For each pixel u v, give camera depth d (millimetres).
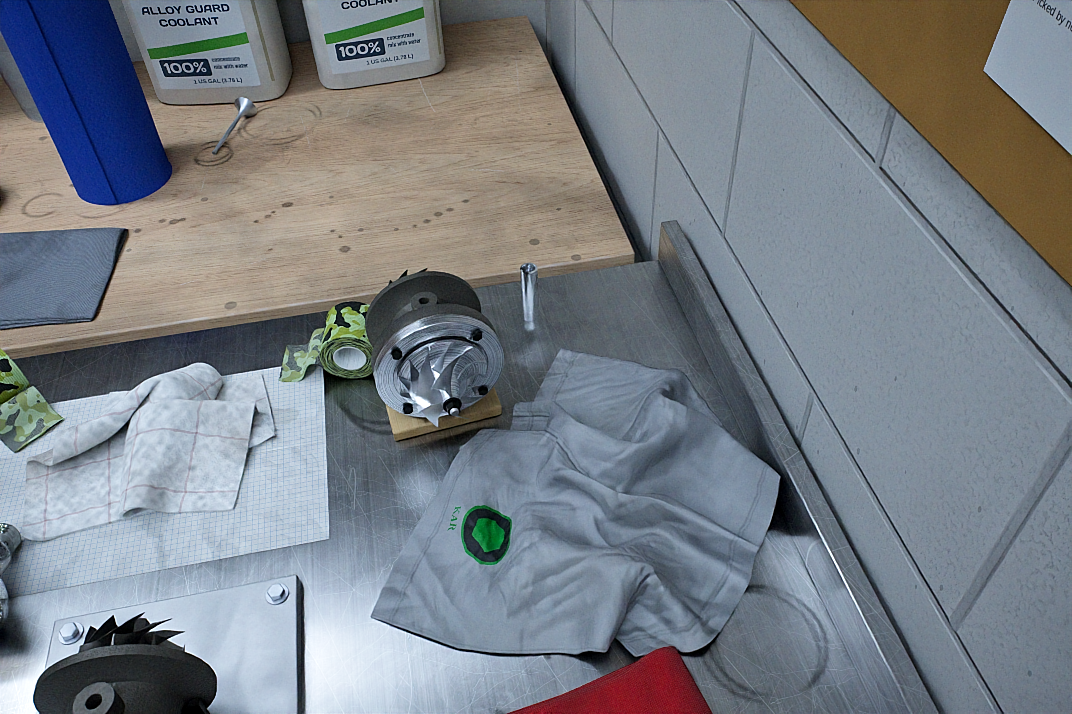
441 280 750
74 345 929
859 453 620
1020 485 450
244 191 1106
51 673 508
